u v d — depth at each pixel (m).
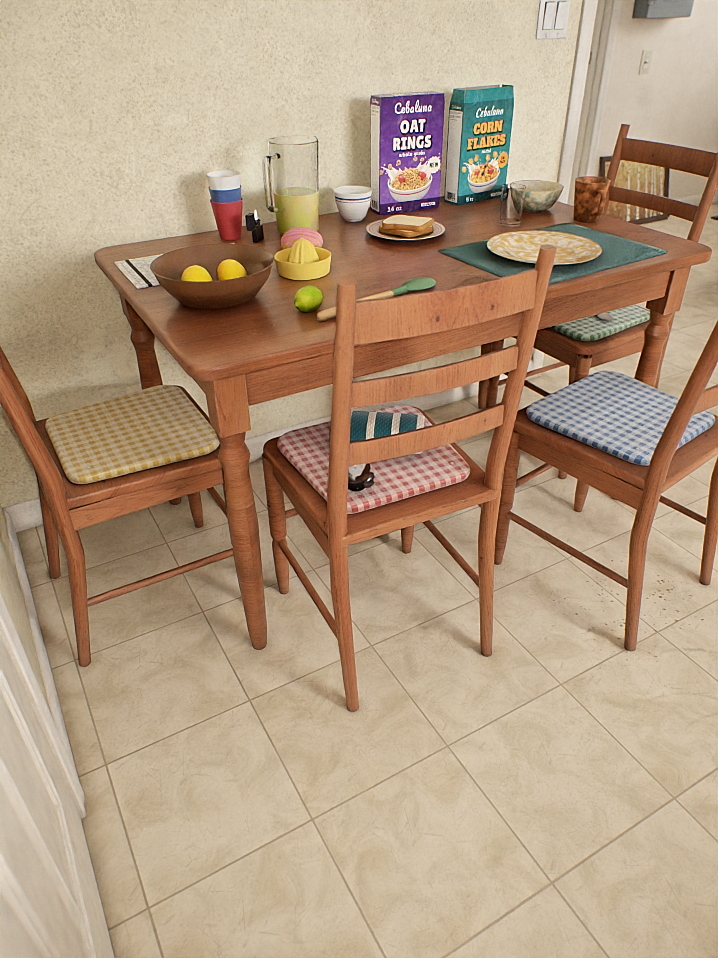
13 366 1.769
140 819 1.286
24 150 1.554
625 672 1.557
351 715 1.469
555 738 1.420
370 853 1.232
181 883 1.193
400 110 1.803
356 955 1.101
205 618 1.702
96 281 1.768
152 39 1.571
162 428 1.542
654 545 1.916
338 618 1.365
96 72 1.549
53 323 1.766
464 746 1.406
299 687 1.530
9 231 1.617
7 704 0.860
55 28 1.475
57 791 1.060
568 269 1.528
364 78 1.854
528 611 1.714
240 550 1.431
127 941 1.120
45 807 0.893
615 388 1.683
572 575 1.819
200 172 1.763
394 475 1.384
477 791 1.327
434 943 1.114
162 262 1.392
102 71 1.554
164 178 1.728
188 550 1.913
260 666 1.579
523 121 2.166
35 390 1.826
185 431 1.530
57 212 1.647
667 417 1.566
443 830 1.265
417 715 1.468
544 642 1.631
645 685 1.527
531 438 1.594
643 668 1.566
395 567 1.849
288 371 1.276
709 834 1.256
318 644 1.631
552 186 1.977
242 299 1.335
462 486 1.385
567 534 1.957
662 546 1.912
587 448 1.498
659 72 4.199
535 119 2.185
